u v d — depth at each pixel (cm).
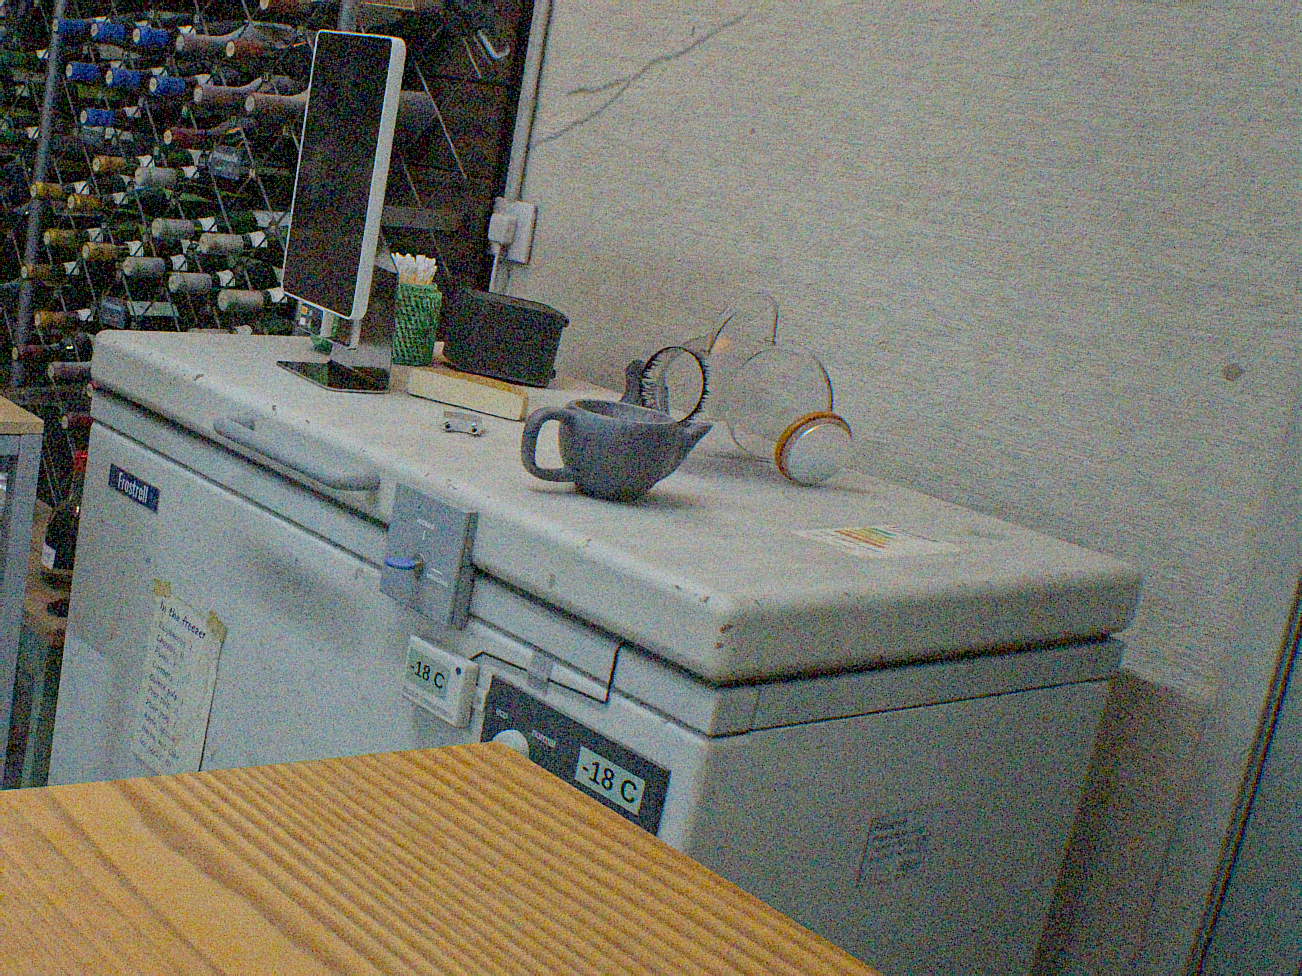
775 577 141.9
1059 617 156.9
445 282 260.6
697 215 225.8
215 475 196.2
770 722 139.4
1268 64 162.7
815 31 209.6
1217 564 167.5
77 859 95.7
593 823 109.6
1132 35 174.8
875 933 155.4
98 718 218.9
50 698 242.8
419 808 108.6
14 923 87.8
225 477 194.5
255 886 95.4
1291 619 160.5
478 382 197.0
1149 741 173.3
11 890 91.2
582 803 112.6
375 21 252.1
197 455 199.4
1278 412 162.3
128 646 212.6
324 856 100.2
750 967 92.9
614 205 238.5
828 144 208.1
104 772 217.6
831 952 95.7
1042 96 183.8
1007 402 188.0
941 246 194.9
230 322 309.6
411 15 254.8
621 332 237.5
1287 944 160.4
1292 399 159.7
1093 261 179.1
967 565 154.6
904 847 154.0
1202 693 168.5
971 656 153.9
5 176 332.2
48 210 328.6
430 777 113.7
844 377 206.3
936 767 153.5
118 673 214.6
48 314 304.5
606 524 152.3
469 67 255.9
